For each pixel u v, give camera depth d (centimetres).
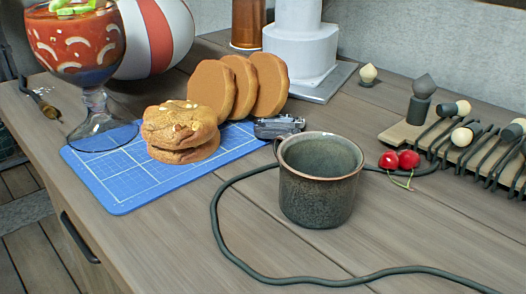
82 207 40.4
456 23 62.1
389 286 32.3
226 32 95.2
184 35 59.9
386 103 62.0
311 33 64.1
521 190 39.8
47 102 57.8
